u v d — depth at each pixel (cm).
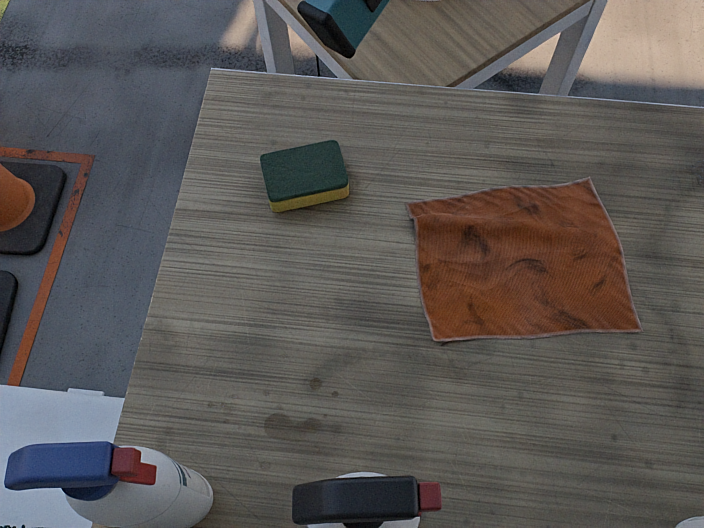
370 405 67.2
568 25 103.2
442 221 74.6
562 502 63.1
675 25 200.6
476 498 63.4
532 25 97.0
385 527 46.4
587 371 68.4
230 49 199.1
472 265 73.6
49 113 190.1
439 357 69.3
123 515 48.9
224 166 79.6
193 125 187.6
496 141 80.6
